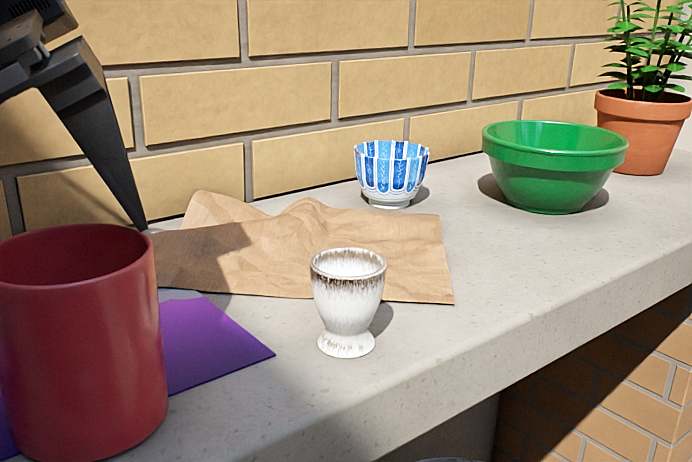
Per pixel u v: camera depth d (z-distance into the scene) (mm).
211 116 640
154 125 606
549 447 1103
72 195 578
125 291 302
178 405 366
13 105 525
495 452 1210
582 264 562
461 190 751
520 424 1144
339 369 404
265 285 503
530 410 1119
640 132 794
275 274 521
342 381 392
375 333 445
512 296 502
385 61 760
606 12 1014
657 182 799
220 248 542
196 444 336
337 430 376
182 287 496
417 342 436
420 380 413
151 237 551
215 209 631
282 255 547
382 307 481
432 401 429
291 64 684
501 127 738
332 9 692
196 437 341
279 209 676
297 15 667
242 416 358
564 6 943
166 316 457
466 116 881
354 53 731
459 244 598
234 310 471
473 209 690
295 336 439
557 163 625
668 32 736
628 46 781
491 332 453
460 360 435
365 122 773
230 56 633
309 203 631
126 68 577
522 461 1160
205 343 425
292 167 721
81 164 578
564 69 989
